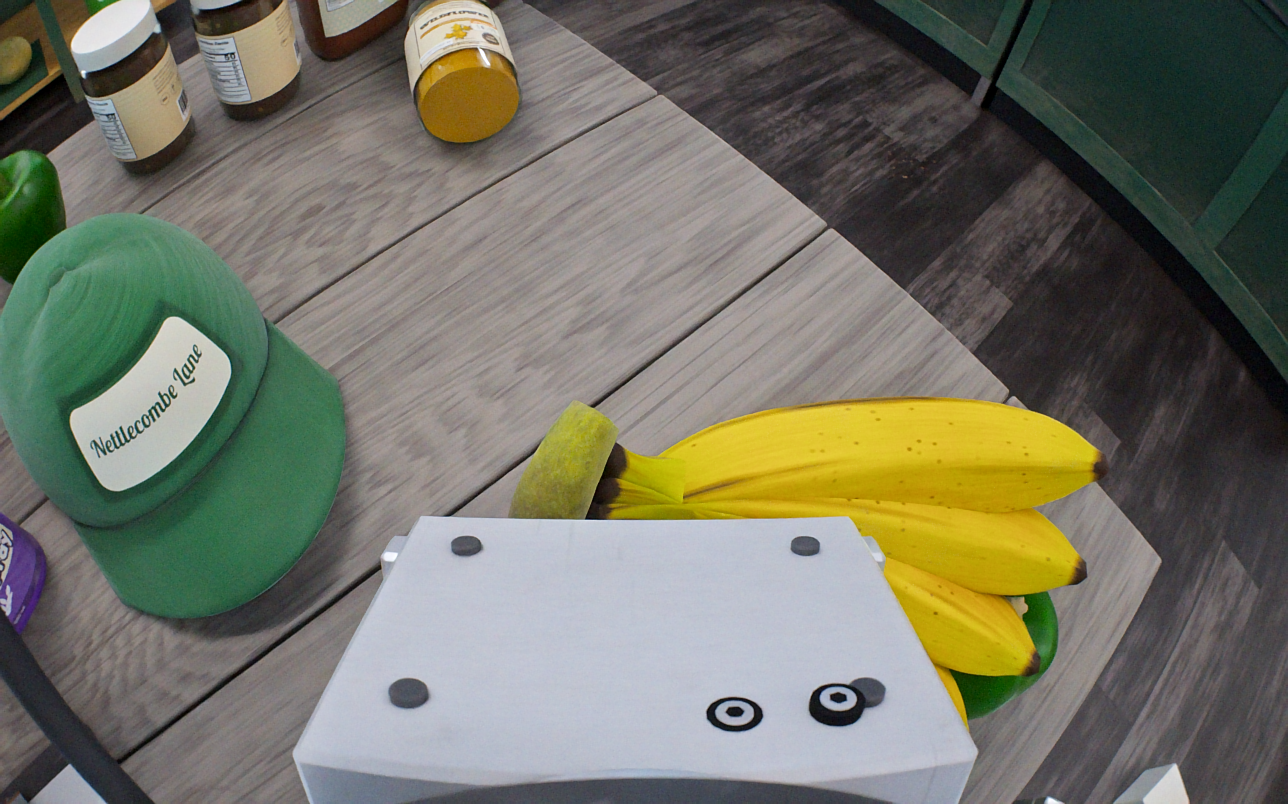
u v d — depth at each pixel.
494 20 0.488
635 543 0.158
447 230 0.468
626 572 0.146
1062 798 0.947
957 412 0.233
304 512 0.354
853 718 0.099
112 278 0.310
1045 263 1.483
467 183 0.488
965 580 0.234
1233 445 1.293
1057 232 1.535
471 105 0.472
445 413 0.409
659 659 0.118
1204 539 1.180
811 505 0.224
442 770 0.093
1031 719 0.339
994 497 0.227
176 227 0.383
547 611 0.133
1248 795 0.893
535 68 0.549
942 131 1.658
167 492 0.345
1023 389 1.320
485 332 0.434
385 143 0.504
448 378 0.419
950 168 1.595
